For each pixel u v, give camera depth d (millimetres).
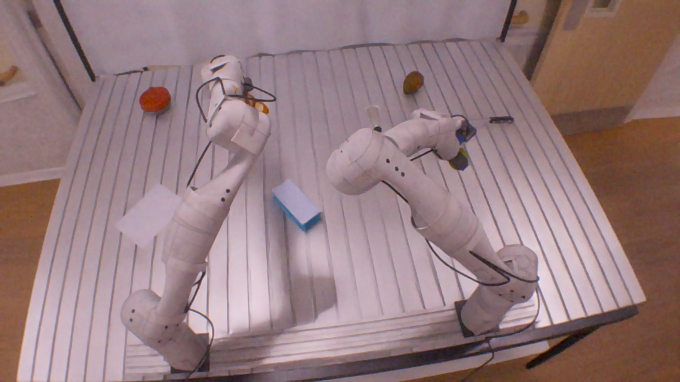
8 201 2474
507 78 1707
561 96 2393
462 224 740
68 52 2125
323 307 1143
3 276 2153
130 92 1685
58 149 2392
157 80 1725
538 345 1712
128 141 1519
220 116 720
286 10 1657
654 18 1985
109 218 1318
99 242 1264
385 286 1177
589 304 1121
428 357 1059
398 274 1198
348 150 687
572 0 1824
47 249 1247
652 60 2266
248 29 1705
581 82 2321
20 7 1693
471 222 751
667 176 2535
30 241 2297
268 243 1276
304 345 1052
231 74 922
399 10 1703
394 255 1234
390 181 689
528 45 2231
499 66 1754
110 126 1569
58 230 1290
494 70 1737
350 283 1184
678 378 1760
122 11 1549
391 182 690
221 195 759
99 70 1755
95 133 1549
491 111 1587
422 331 1068
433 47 1844
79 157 1486
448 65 1754
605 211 2380
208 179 1407
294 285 1182
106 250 1247
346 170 694
